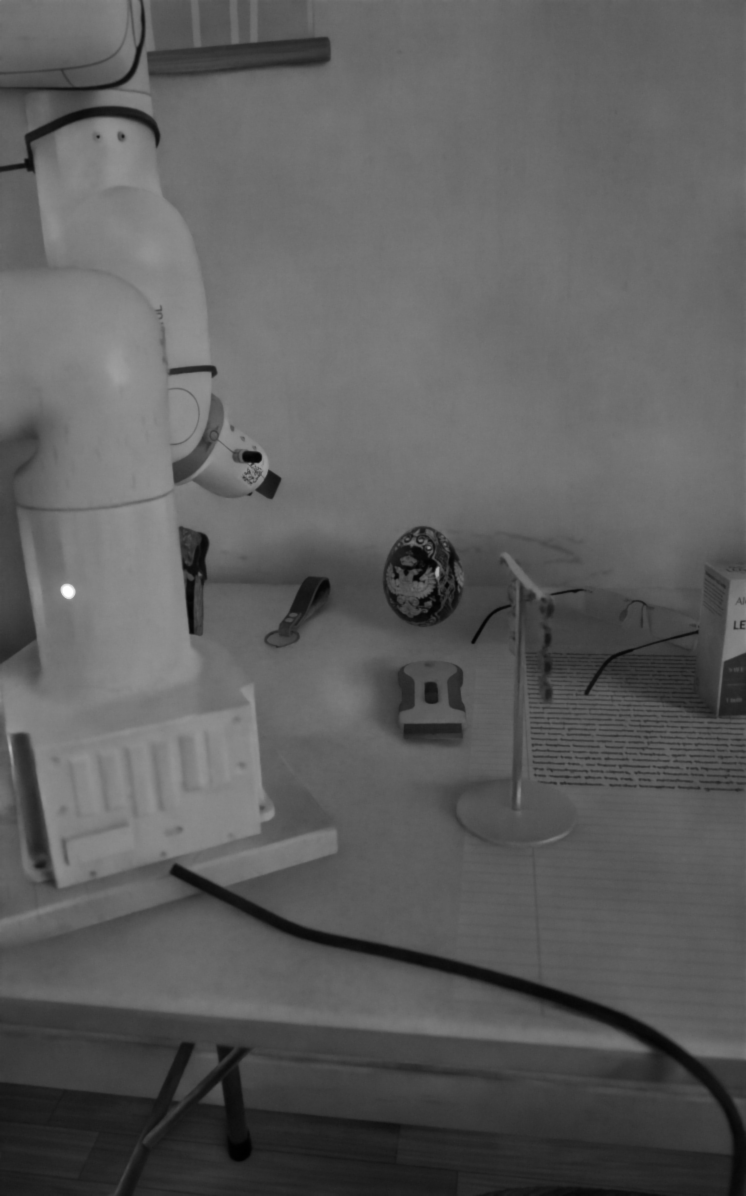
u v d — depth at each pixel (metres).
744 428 0.841
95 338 0.393
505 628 0.785
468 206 0.815
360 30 0.782
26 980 0.380
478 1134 1.149
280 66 0.800
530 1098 1.120
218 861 0.433
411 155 0.808
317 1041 0.357
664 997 0.358
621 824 0.480
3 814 0.479
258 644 0.767
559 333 0.839
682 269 0.805
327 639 0.773
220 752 0.430
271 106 0.812
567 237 0.811
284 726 0.611
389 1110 1.161
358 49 0.787
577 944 0.390
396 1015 0.354
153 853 0.430
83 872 0.417
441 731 0.582
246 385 0.898
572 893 0.425
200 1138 1.156
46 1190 1.092
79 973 0.383
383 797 0.517
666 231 0.797
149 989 0.373
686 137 0.771
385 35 0.780
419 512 0.913
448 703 0.613
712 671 0.603
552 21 0.758
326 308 0.862
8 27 0.427
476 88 0.783
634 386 0.844
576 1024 0.346
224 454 0.649
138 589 0.431
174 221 0.532
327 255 0.847
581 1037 0.341
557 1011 0.353
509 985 0.362
